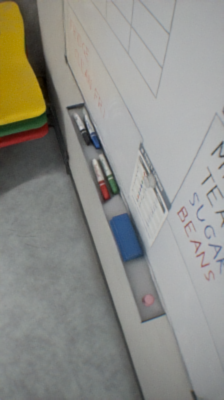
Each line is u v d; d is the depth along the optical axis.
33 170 2.103
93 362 1.472
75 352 1.506
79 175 1.668
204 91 0.360
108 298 1.655
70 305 1.645
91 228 1.710
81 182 1.660
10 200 1.997
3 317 1.620
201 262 0.470
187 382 0.647
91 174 0.898
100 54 0.736
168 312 0.680
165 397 0.879
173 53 0.406
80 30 0.848
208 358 0.485
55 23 1.241
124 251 0.759
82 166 1.502
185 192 0.482
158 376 0.928
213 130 0.363
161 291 0.705
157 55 0.455
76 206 1.956
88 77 0.909
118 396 1.361
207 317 0.473
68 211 1.941
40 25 1.679
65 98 1.491
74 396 1.375
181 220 0.518
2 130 1.615
